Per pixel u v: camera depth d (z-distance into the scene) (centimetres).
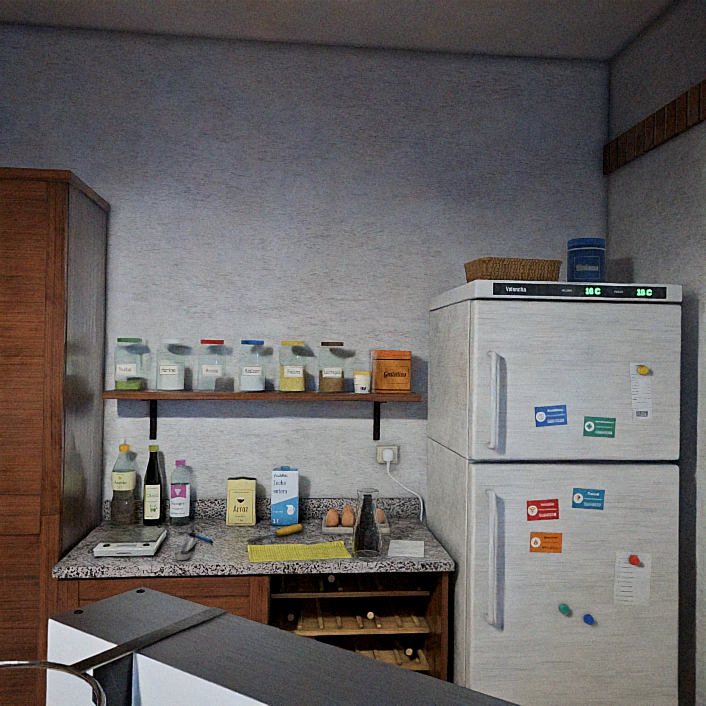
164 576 193.7
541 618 190.9
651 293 194.3
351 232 252.6
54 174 197.9
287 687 71.8
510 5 222.2
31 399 198.5
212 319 247.5
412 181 254.9
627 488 193.5
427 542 218.8
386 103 254.1
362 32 241.9
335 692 70.9
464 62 257.1
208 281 247.4
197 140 247.2
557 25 235.1
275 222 249.8
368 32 241.8
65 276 199.3
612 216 258.0
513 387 190.4
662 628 194.3
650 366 194.3
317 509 248.7
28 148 241.4
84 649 85.5
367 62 253.4
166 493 245.6
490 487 189.6
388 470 248.6
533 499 190.8
